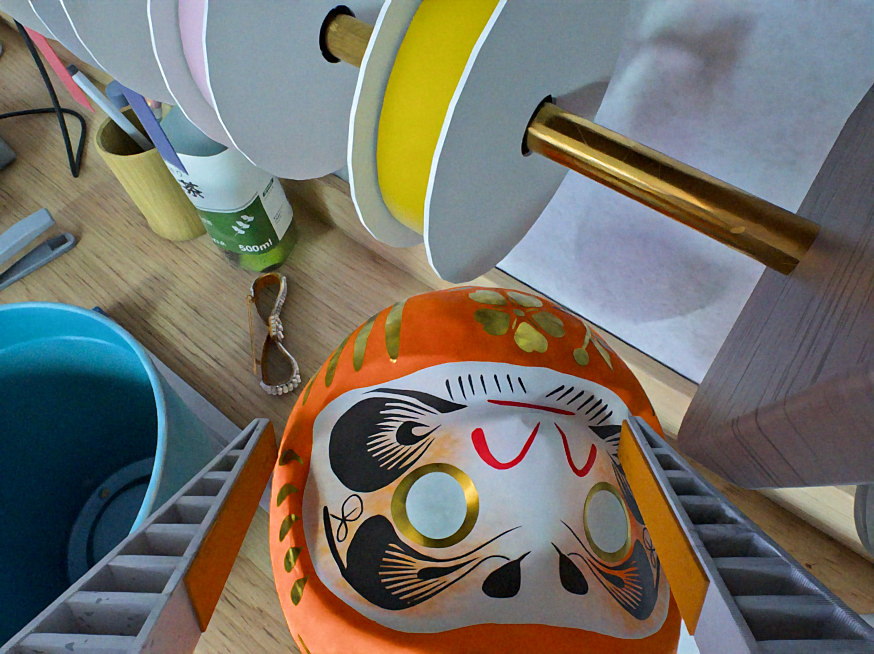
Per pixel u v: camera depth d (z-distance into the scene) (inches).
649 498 5.14
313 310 18.30
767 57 7.66
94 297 18.84
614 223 11.92
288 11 5.44
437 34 4.09
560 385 6.11
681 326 12.96
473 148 4.39
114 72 6.86
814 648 3.44
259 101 5.75
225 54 5.12
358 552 5.43
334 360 6.65
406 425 5.99
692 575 4.19
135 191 17.85
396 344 6.22
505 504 5.35
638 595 5.77
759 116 8.32
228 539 4.86
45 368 12.45
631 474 5.67
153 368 9.93
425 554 5.25
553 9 4.23
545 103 5.12
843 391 2.02
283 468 6.11
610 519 5.89
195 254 19.65
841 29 6.86
